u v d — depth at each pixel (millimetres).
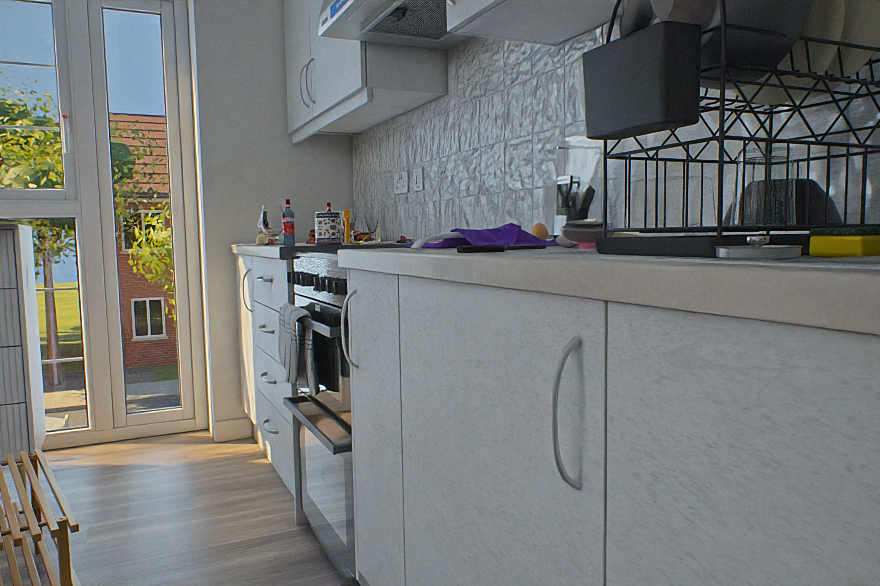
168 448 3025
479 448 997
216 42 2986
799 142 793
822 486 501
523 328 868
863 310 446
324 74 2545
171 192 3177
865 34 850
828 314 469
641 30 753
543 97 1795
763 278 515
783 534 534
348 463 1658
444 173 2365
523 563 900
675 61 734
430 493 1173
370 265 1333
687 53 740
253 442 3091
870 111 1020
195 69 3002
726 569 588
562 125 1727
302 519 2198
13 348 2355
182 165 3179
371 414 1440
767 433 542
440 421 1118
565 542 809
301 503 2159
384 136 2878
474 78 2132
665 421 646
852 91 1044
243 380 3050
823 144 812
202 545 2064
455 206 2301
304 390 2037
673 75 735
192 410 3290
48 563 1648
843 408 483
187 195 3196
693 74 747
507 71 1952
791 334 518
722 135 739
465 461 1042
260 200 3118
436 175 2425
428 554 1196
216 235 3047
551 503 831
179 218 3200
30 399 2388
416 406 1209
